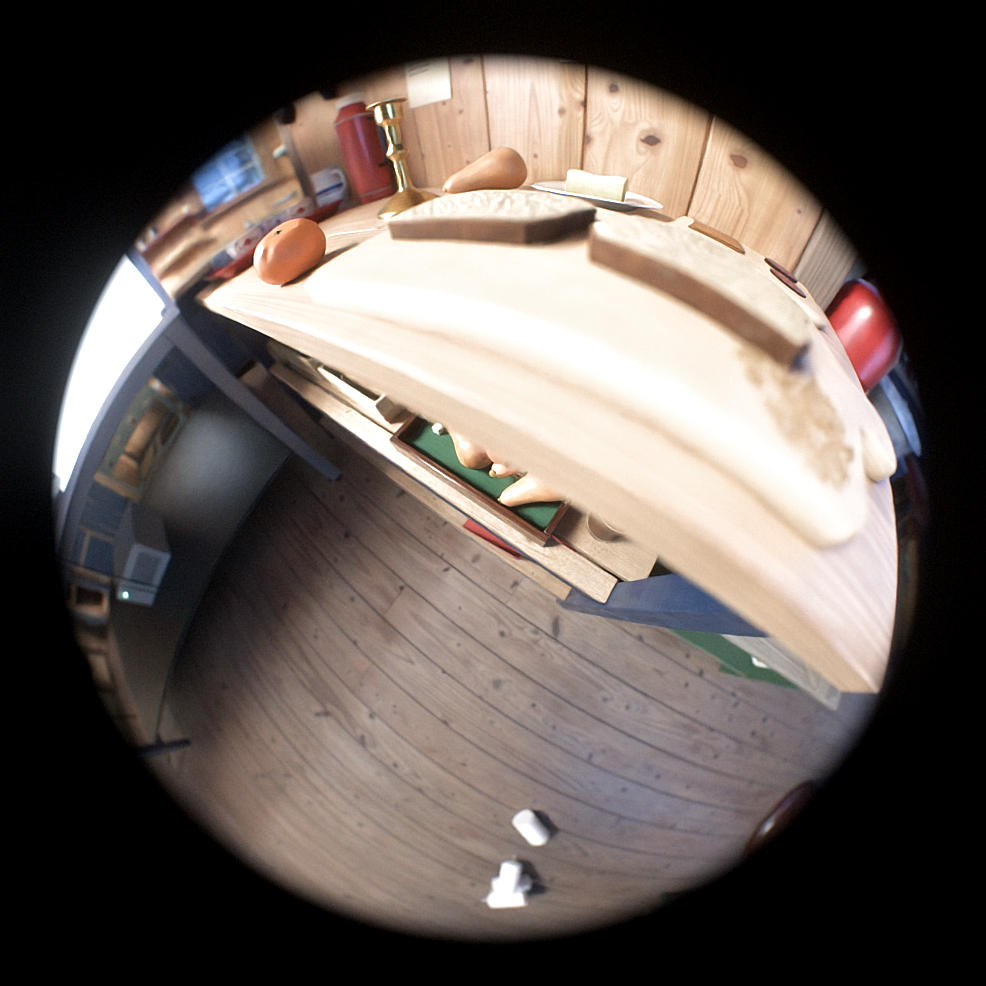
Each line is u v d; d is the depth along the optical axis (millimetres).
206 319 906
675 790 473
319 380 585
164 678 451
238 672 693
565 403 75
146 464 980
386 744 620
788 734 438
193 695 621
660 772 517
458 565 828
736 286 57
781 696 523
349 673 710
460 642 740
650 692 635
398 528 886
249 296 164
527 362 76
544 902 289
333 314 110
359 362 104
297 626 770
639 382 58
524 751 602
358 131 163
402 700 678
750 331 56
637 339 61
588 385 69
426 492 786
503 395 78
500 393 78
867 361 108
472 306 70
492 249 89
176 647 509
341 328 102
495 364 83
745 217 131
